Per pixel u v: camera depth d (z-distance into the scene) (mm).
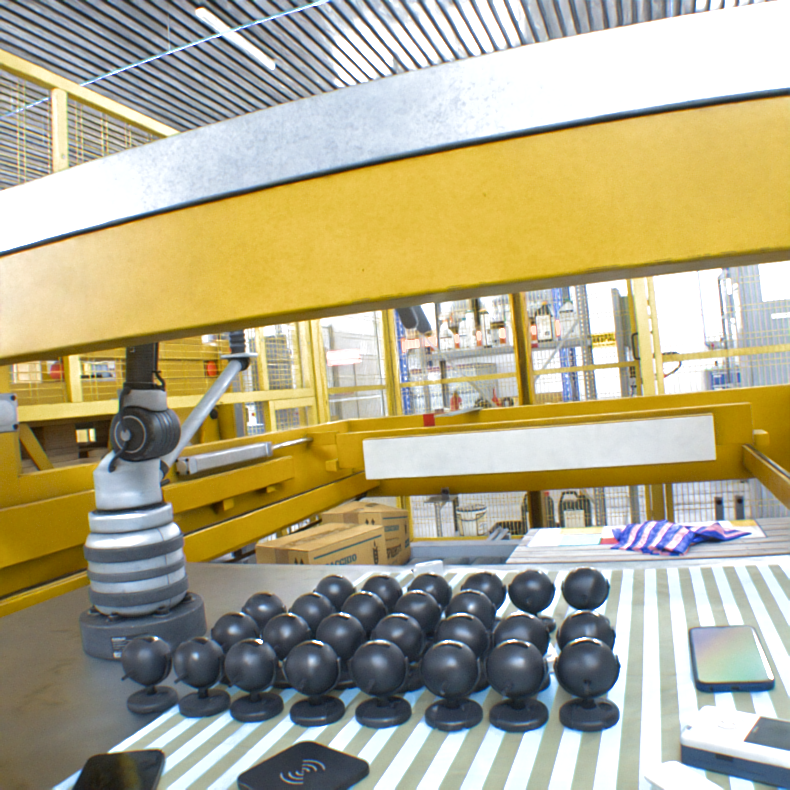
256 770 558
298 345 3131
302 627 762
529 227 545
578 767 529
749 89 478
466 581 877
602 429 2049
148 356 932
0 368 1276
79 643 941
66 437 2204
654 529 1697
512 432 2144
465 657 626
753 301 4124
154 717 691
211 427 2632
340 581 918
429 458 2239
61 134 1827
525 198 545
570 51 523
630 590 972
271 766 563
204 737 639
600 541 1811
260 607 848
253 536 1880
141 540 898
